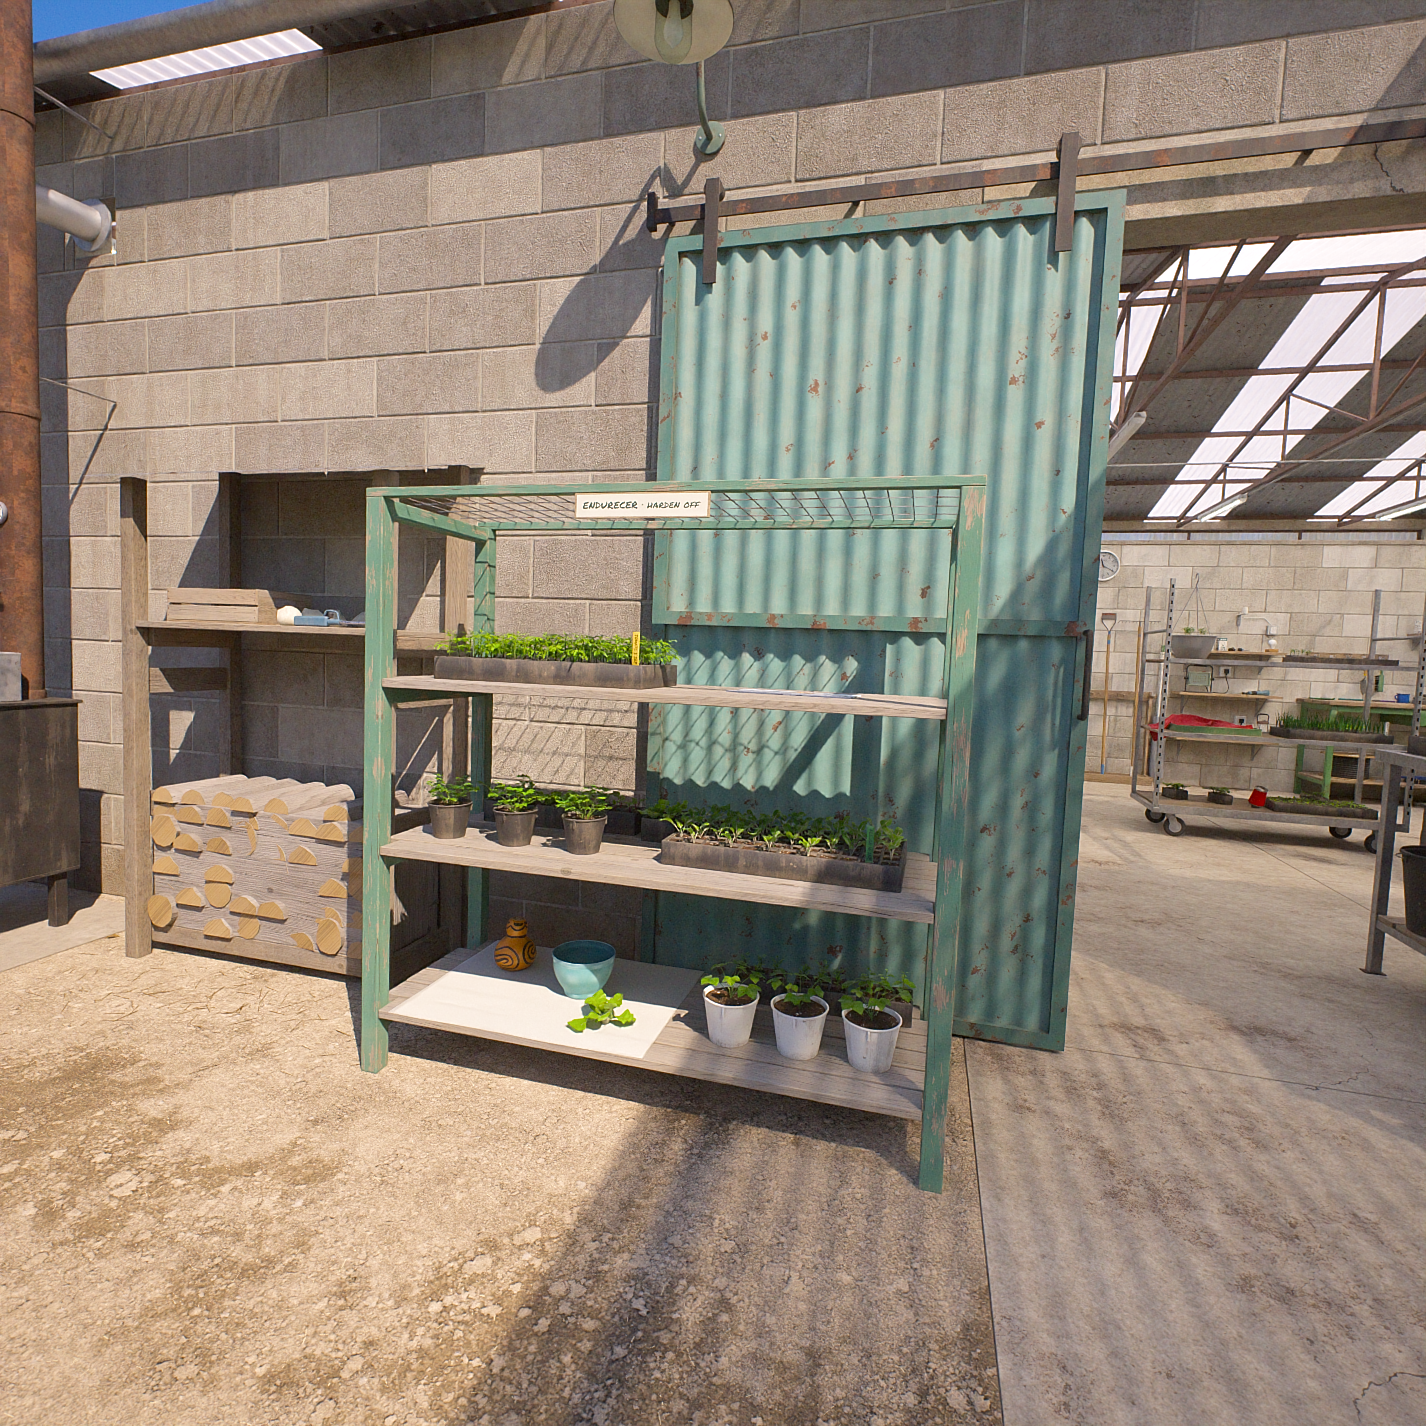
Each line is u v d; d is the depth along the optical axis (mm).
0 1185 1464
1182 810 4873
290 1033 2065
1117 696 7287
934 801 2181
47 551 3072
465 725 2613
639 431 2394
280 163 2692
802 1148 1668
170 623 2387
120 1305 1215
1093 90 2014
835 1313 1252
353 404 2661
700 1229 1422
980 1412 1096
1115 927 3167
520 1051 2020
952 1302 1282
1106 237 1969
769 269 2219
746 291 2245
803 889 1644
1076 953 2863
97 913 2864
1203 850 4590
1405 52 1837
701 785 2364
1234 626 7046
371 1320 1205
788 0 2204
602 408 2423
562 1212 1451
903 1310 1263
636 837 2040
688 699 1625
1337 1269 1386
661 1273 1318
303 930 2378
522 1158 1599
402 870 2394
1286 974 2741
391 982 2286
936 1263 1364
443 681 1795
